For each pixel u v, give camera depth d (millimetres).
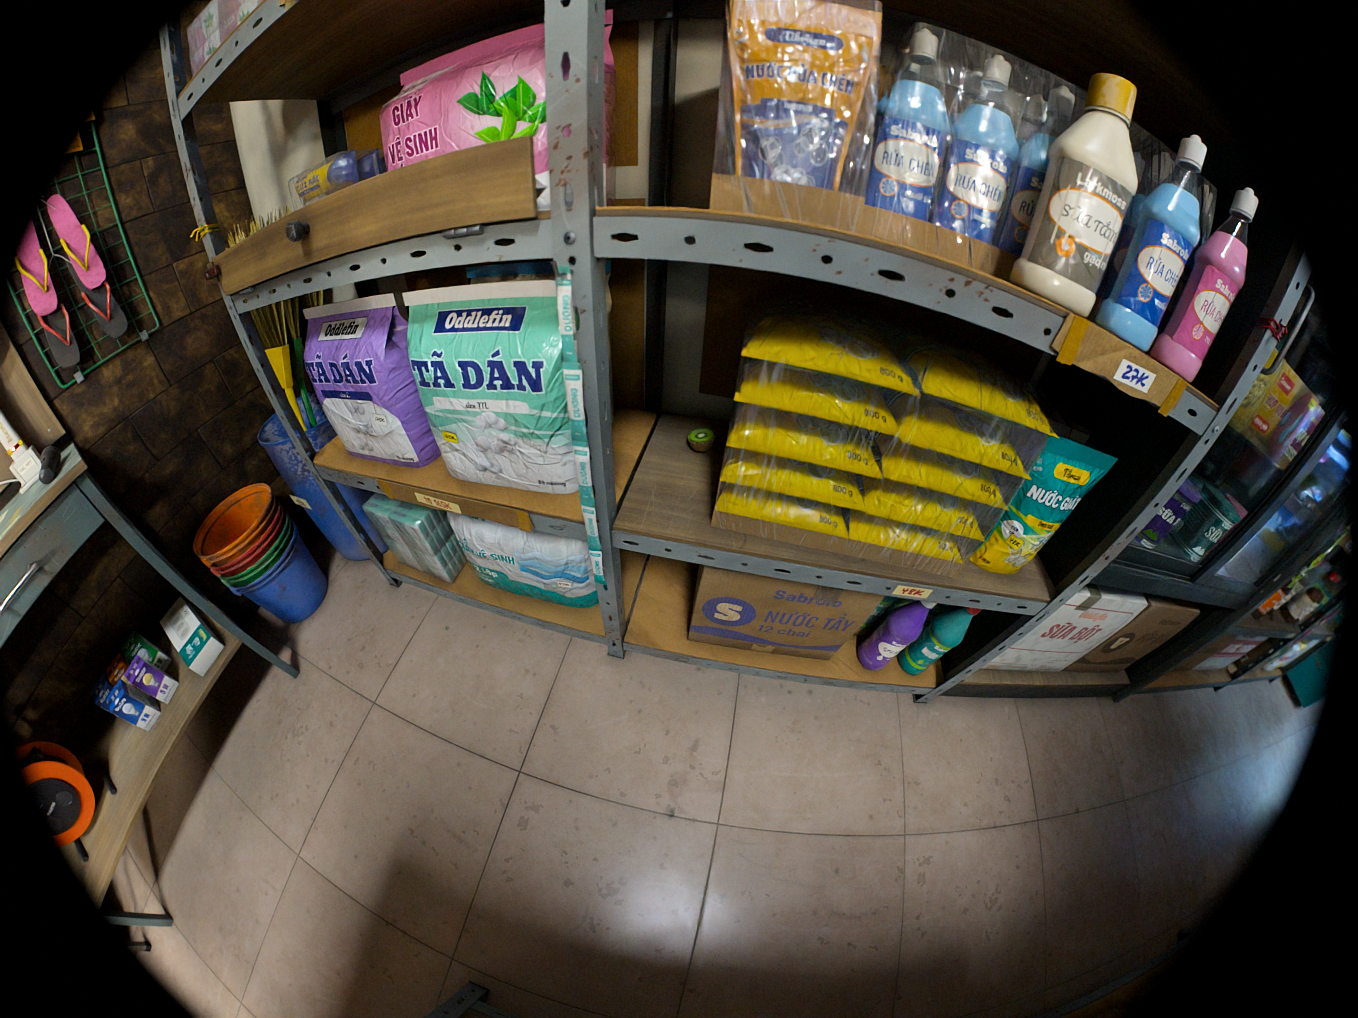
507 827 595
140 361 399
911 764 688
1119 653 593
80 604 283
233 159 418
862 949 400
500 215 273
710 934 458
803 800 656
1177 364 192
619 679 869
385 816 558
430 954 366
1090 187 148
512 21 303
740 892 520
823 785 677
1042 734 673
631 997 360
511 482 611
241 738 574
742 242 271
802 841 590
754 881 535
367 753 651
